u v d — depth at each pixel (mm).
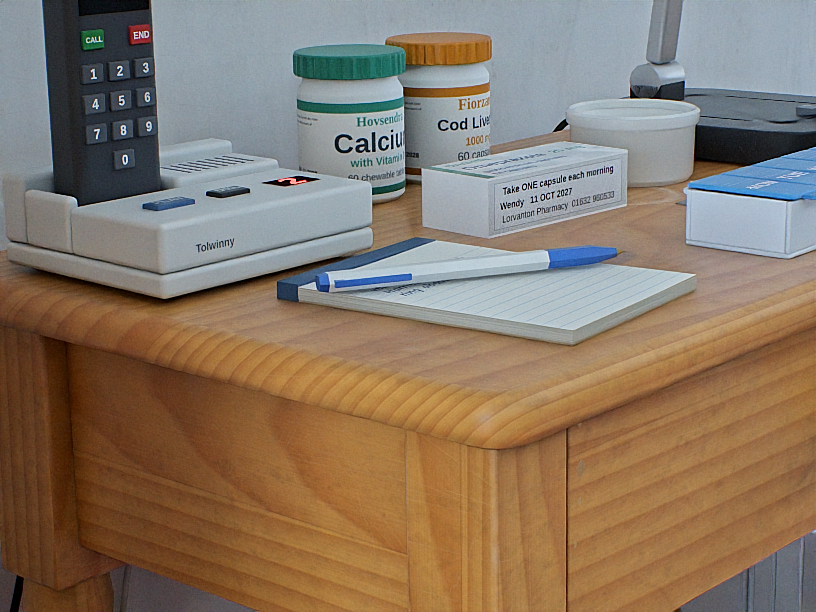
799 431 854
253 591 804
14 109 926
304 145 992
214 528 814
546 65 1254
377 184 987
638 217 945
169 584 1058
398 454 728
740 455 816
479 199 902
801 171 901
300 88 992
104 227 797
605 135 1021
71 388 864
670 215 949
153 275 782
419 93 1030
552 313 733
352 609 764
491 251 843
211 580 822
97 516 870
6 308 824
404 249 846
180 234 780
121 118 831
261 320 757
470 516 689
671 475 774
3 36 914
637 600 769
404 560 737
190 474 817
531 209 921
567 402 667
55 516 872
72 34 807
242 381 729
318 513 766
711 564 811
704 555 805
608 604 752
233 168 883
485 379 668
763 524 842
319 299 778
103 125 823
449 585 704
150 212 798
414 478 705
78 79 812
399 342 720
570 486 718
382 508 740
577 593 734
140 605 1043
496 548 685
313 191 839
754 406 819
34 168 854
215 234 794
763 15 1458
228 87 1034
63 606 893
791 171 899
